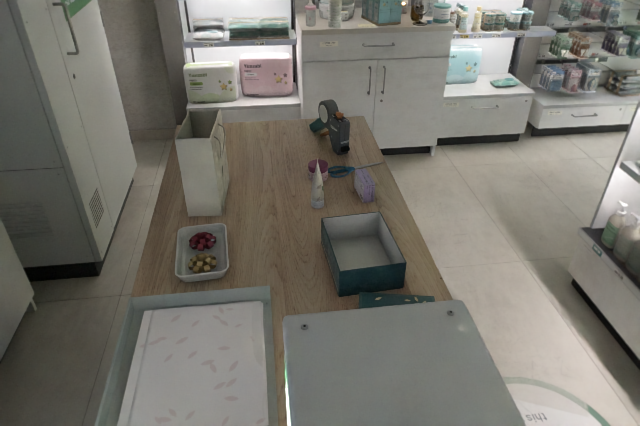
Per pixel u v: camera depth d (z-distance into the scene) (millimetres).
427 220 2828
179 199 1394
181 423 808
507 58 3661
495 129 3531
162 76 3425
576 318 2209
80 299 2293
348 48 2942
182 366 901
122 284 2378
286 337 444
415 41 2971
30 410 1820
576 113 3613
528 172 3288
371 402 389
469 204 2967
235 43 3096
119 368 919
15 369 1969
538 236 2708
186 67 3076
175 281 1115
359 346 435
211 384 870
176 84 3345
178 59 3254
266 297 1074
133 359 914
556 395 1882
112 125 2674
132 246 2619
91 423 1778
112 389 881
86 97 2307
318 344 437
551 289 2363
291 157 1603
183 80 3336
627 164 1966
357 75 3044
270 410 848
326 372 412
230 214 1334
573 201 2999
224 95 3194
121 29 3219
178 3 3156
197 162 1238
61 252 2304
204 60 3381
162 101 3525
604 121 3684
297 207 1364
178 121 3496
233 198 1400
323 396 393
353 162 1577
